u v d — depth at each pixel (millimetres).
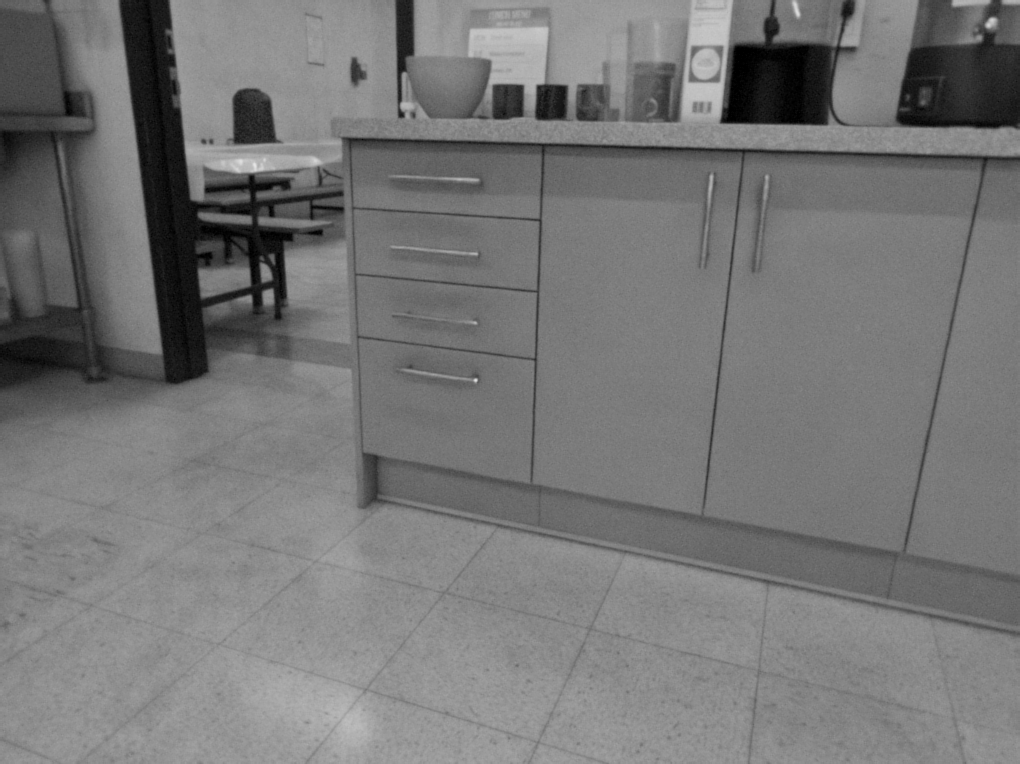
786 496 1495
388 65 8726
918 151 1218
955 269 1281
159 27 2453
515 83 1989
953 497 1385
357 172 1630
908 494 1411
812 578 1591
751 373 1452
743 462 1507
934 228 1275
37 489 1949
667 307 1473
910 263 1302
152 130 2496
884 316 1340
